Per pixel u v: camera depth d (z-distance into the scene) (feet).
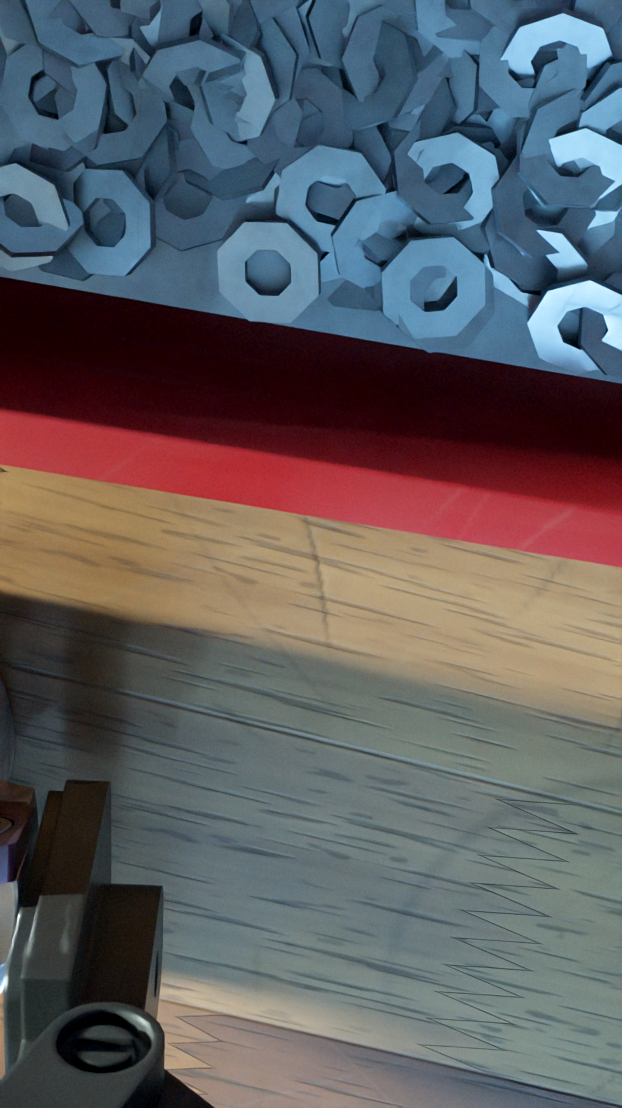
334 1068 0.875
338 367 0.776
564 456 0.762
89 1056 0.615
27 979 0.634
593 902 0.856
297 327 0.749
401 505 0.721
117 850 0.845
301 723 0.831
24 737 0.830
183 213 0.737
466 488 0.721
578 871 0.851
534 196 0.731
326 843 0.846
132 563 0.810
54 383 0.738
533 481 0.735
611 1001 0.869
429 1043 0.873
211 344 0.773
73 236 0.729
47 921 0.662
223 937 0.857
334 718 0.830
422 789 0.840
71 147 0.721
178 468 0.716
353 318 0.749
